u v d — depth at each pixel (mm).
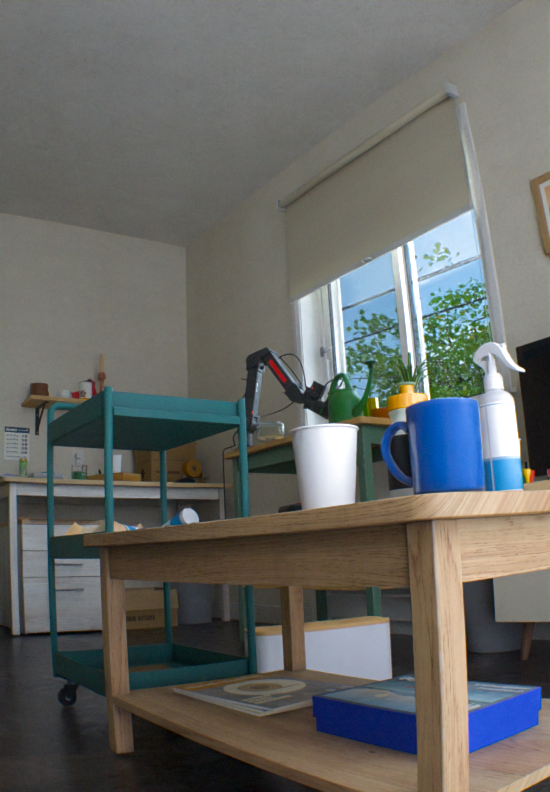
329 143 3538
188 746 1253
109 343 4357
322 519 699
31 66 2796
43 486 3342
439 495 594
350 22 2681
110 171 3767
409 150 2981
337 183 3399
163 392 4502
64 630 3224
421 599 618
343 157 3302
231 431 4099
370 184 3187
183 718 1021
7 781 970
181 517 1507
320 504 764
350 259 3261
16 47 2650
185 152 3639
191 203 4209
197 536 910
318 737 881
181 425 1576
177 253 4782
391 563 663
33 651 2582
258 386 3012
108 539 1170
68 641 2938
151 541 1026
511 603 1932
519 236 2502
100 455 4170
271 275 3887
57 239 4291
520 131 2512
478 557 651
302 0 2541
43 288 4175
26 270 4133
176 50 2810
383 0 2544
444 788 563
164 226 4491
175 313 4675
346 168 3350
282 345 3739
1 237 4077
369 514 643
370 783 672
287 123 3424
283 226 3830
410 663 2080
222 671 1457
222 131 3465
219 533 864
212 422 1559
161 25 2639
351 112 3346
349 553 715
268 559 834
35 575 3208
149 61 2867
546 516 726
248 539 874
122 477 3594
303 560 778
